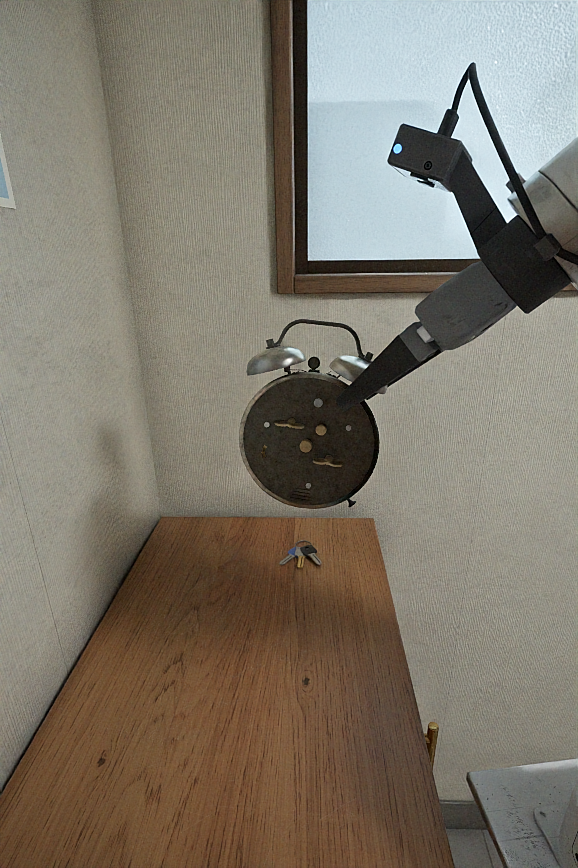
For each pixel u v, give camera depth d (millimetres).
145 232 679
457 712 1019
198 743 442
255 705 478
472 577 885
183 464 817
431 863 353
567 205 248
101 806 392
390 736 446
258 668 521
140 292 711
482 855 1107
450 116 295
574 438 775
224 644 554
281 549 731
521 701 1000
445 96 696
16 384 438
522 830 458
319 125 715
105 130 625
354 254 781
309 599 625
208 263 692
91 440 587
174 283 704
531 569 874
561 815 465
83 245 566
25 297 452
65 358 525
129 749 437
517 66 680
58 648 512
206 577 670
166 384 763
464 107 700
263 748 437
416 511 836
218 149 637
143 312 722
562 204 249
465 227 761
